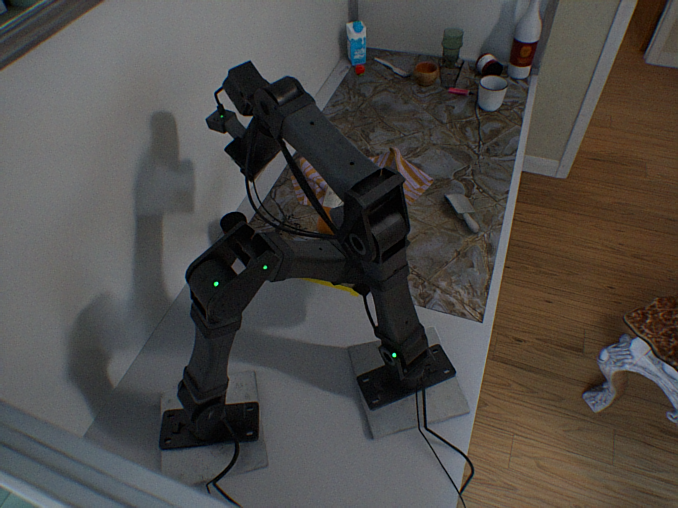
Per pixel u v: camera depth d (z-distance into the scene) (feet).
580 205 7.614
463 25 5.418
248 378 3.154
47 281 2.478
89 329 2.857
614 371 4.725
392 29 5.759
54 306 2.561
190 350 3.377
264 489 2.755
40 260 2.405
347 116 5.046
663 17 9.606
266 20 3.956
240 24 3.608
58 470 0.776
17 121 2.107
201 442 2.860
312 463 2.833
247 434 2.915
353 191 2.058
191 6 3.030
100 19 2.395
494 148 4.565
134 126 2.816
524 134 4.692
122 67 2.615
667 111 9.065
